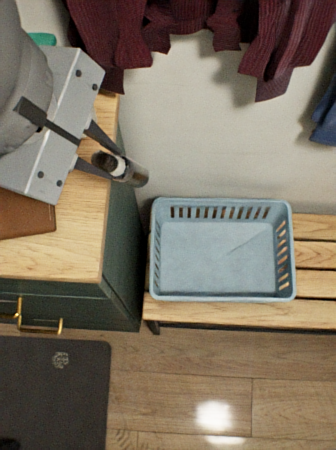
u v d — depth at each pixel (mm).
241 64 550
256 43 509
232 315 1056
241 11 500
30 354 1474
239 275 1082
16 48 246
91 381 1444
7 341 1488
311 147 856
